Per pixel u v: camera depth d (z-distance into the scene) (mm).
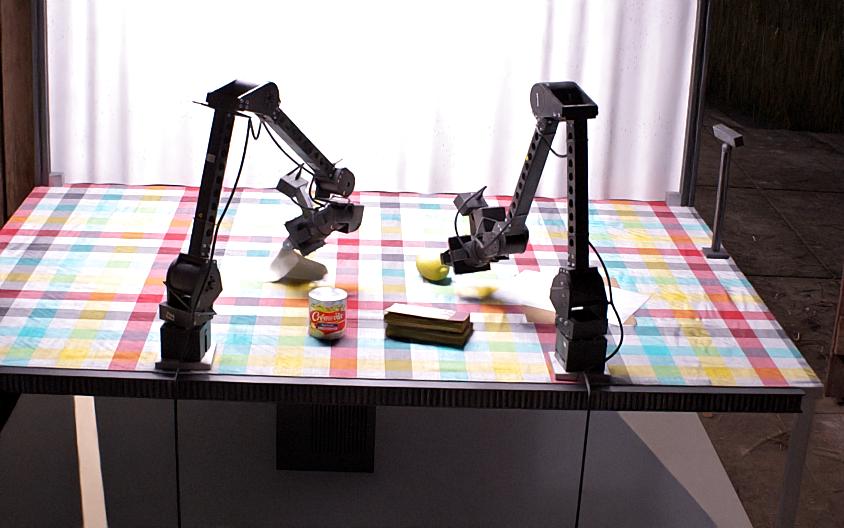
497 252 3054
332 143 3952
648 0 3849
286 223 3144
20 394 3987
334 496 3311
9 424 3571
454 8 3835
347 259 3432
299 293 3194
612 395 2769
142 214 3704
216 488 3317
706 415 4362
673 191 4016
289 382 2734
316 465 3422
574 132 2742
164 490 3292
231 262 3373
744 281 3409
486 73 3892
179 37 3836
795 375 2862
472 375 2800
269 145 3945
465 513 3262
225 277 3272
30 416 3624
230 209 3778
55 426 3578
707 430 4260
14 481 3283
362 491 3341
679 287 3347
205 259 2744
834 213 6585
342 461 3421
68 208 3727
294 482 3367
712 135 7996
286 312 3079
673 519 3267
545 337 3008
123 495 3255
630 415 3812
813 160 7550
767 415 4378
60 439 3510
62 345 2841
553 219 3822
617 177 4019
